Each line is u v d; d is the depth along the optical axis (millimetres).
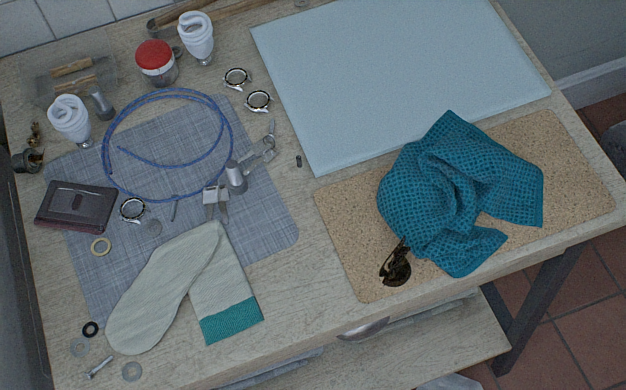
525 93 1139
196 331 990
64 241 1075
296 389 1591
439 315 1653
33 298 1183
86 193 1104
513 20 1746
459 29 1215
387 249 1027
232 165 1042
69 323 1009
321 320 985
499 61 1174
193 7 1282
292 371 1612
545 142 1099
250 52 1235
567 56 1969
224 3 1298
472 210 1014
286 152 1127
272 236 1053
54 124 1072
